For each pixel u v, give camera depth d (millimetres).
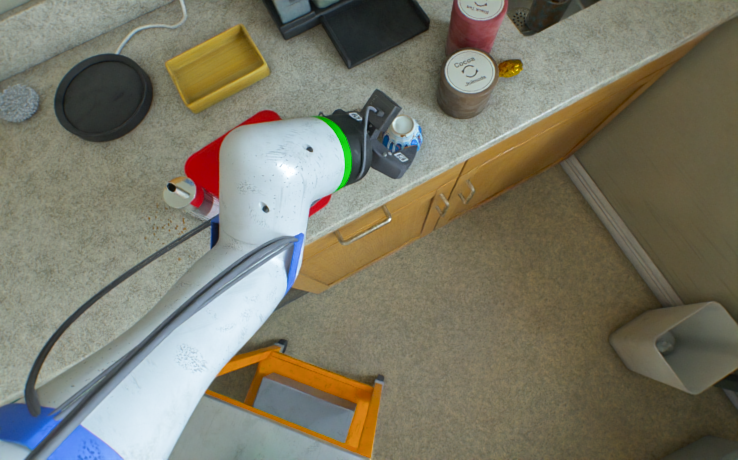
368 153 500
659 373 1199
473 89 615
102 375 246
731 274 1120
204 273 378
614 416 1368
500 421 1383
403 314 1490
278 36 748
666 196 1198
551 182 1589
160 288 639
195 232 473
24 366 619
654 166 1184
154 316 330
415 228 1237
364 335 1479
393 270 1534
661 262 1363
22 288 651
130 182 688
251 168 370
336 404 1132
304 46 739
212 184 678
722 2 716
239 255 408
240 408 690
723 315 1170
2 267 662
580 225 1540
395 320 1487
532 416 1382
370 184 664
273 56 737
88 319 632
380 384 1342
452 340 1458
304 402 1133
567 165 1565
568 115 864
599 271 1492
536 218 1555
